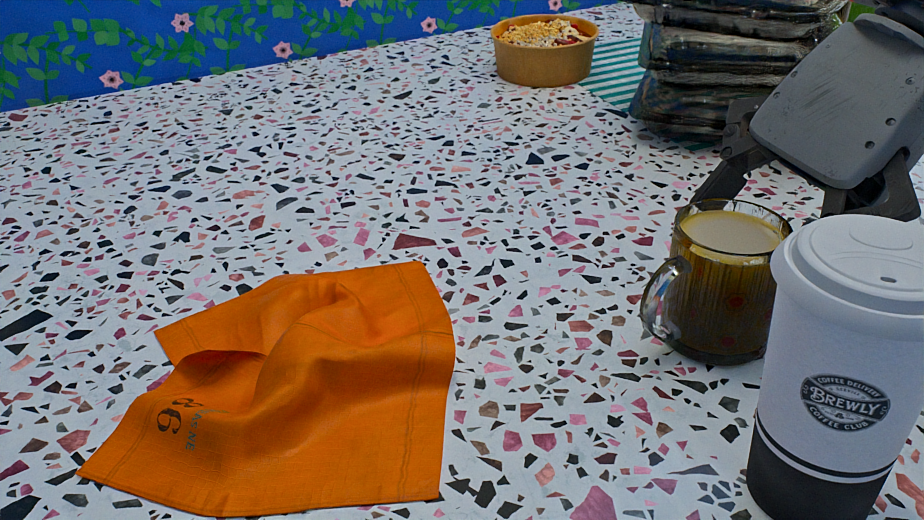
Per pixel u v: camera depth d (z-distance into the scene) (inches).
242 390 21.34
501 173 32.49
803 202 29.86
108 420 20.73
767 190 30.73
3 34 37.90
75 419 20.79
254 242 28.26
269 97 40.45
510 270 26.35
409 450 19.49
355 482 18.64
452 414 20.64
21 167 34.00
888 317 13.45
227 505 18.16
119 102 40.31
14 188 32.32
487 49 46.29
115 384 21.93
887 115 19.04
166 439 19.68
